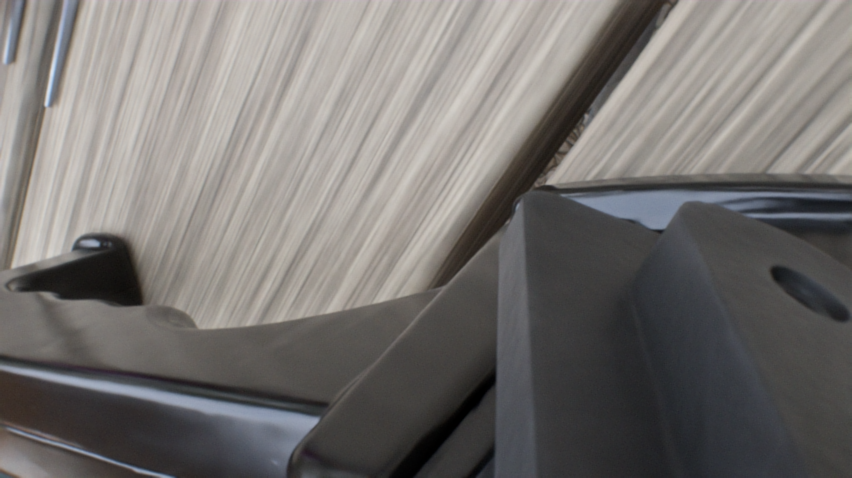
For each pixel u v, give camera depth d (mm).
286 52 151
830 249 81
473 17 126
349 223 153
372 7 136
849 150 99
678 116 111
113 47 181
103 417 91
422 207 142
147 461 87
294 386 78
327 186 154
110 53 182
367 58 140
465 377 69
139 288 202
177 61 170
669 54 109
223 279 181
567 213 55
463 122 132
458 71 130
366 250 153
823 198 91
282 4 148
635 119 115
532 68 122
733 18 103
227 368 86
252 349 92
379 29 137
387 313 102
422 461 60
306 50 148
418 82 135
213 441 80
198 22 163
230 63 160
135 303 197
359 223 152
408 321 97
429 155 138
